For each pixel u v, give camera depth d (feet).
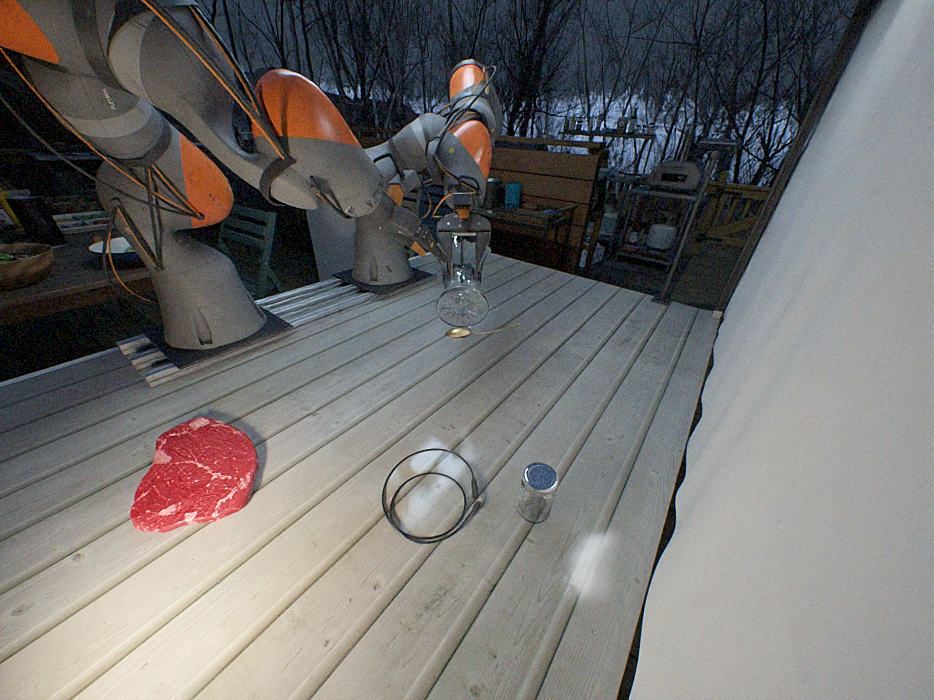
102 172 2.273
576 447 2.335
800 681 0.479
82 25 1.285
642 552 1.758
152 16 1.328
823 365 0.834
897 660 0.356
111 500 1.844
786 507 0.764
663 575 1.460
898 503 0.461
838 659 0.434
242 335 3.026
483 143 2.652
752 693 0.575
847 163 1.448
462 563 1.668
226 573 1.577
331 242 8.645
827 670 0.442
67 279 3.990
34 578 1.518
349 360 3.061
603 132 13.624
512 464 2.186
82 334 7.364
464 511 1.887
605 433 2.460
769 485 0.879
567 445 2.346
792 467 0.806
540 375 3.018
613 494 2.038
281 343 3.237
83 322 7.781
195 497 1.822
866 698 0.367
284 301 3.921
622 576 1.655
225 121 1.559
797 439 0.828
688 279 12.456
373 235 4.027
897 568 0.416
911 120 0.997
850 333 0.772
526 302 4.326
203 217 2.565
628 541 1.802
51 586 1.496
